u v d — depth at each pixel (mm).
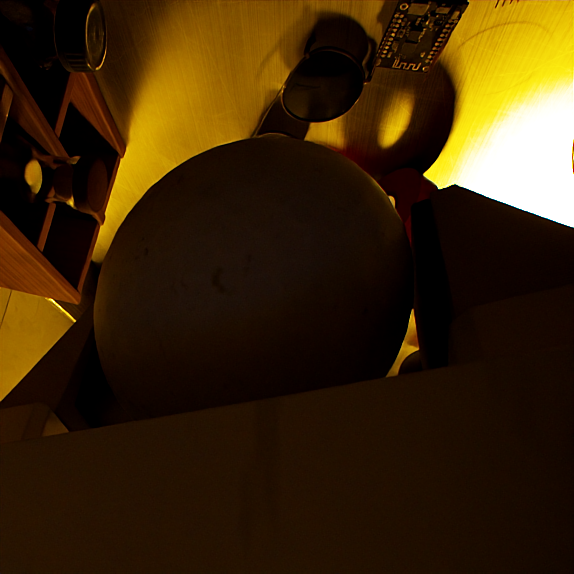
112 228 666
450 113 370
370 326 62
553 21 307
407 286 65
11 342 697
